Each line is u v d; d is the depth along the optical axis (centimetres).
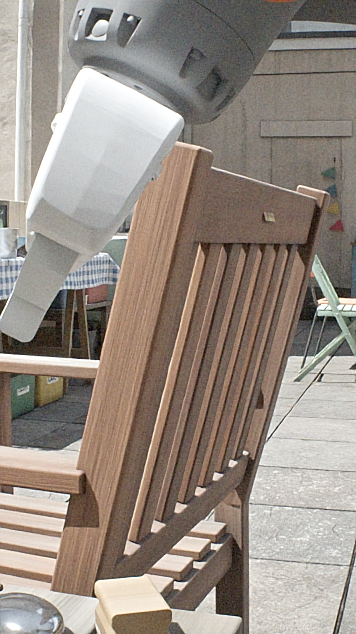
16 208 532.2
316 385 491.8
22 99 590.5
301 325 855.3
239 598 126.2
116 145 33.6
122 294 67.4
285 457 324.5
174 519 93.1
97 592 59.4
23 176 597.0
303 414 407.5
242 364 104.6
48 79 592.3
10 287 370.6
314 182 901.5
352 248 852.9
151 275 66.4
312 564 212.2
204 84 40.8
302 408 422.6
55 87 591.6
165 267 65.9
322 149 896.0
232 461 117.3
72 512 70.6
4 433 139.6
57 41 588.5
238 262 92.9
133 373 67.6
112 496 69.2
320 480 291.5
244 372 108.7
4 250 387.4
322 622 177.1
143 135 34.0
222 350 94.4
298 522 246.4
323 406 427.4
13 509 132.3
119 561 79.3
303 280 119.1
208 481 105.7
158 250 66.0
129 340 67.5
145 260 66.5
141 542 84.7
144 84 40.5
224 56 40.4
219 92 41.6
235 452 117.6
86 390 469.1
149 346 66.9
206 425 96.4
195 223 67.8
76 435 359.3
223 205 77.0
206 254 79.0
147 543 85.5
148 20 38.8
